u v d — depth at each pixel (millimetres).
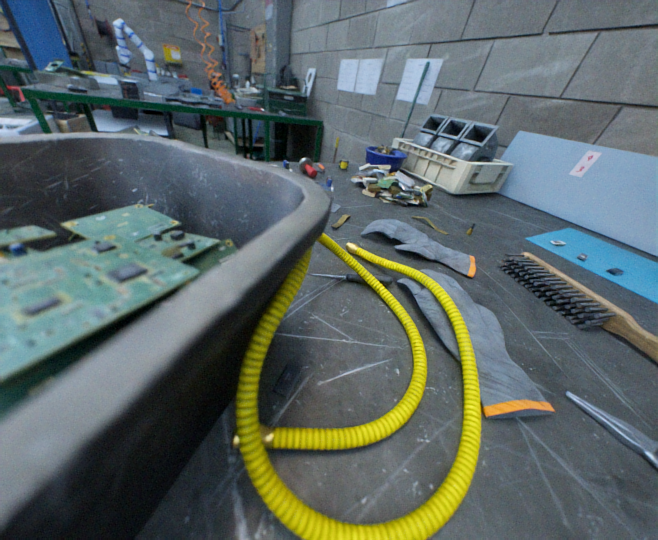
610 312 363
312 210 158
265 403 220
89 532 96
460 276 438
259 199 229
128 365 63
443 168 865
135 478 111
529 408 229
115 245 156
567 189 791
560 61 929
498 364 277
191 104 2006
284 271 122
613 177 708
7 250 144
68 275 126
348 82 2081
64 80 1812
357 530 155
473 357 262
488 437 223
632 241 680
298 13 2658
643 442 229
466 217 693
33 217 203
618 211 701
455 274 441
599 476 210
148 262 144
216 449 189
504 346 297
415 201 701
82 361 114
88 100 1723
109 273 128
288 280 186
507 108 1105
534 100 1016
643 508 196
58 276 125
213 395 161
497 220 709
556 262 539
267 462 156
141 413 61
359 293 361
